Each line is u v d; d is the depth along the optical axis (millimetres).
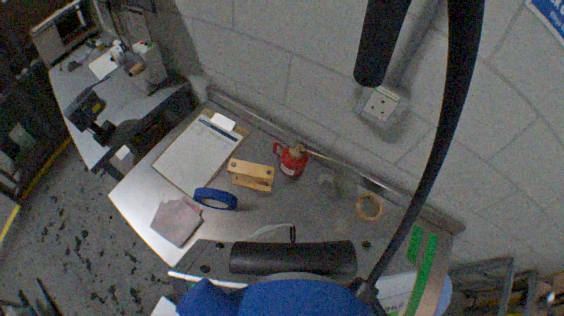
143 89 800
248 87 697
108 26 1035
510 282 362
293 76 560
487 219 472
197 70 794
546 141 222
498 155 341
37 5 606
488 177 393
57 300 513
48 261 683
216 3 505
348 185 628
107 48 1014
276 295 57
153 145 1173
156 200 550
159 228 477
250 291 62
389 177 627
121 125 689
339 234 569
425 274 486
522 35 175
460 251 679
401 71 361
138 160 1092
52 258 722
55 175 1157
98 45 951
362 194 632
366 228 586
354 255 96
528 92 219
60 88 756
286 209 602
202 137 711
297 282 64
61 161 1257
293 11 421
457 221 570
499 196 395
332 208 619
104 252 960
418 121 438
